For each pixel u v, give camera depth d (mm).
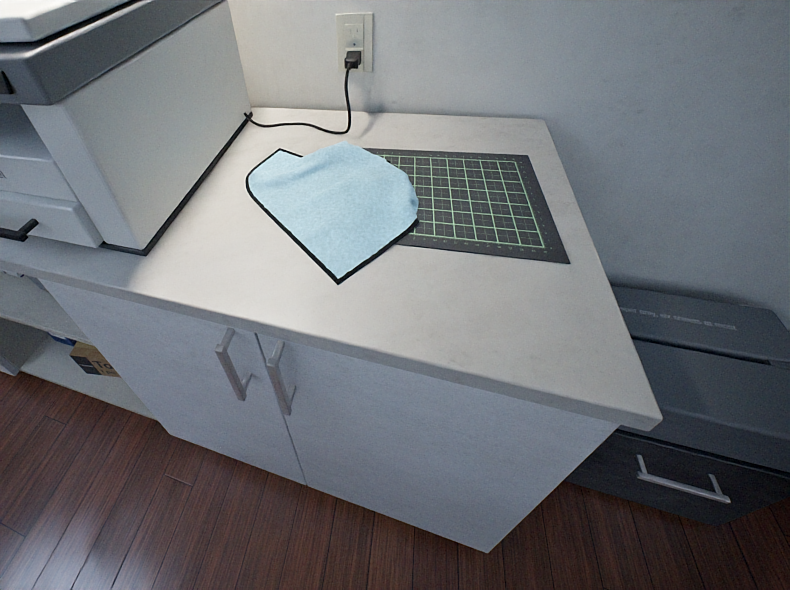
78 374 1194
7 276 1063
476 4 628
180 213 603
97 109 432
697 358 699
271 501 962
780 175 643
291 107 865
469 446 506
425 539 874
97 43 424
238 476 1012
